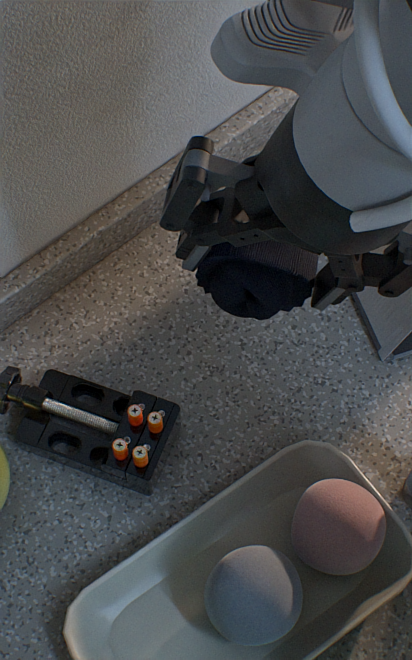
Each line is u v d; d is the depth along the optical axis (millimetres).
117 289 911
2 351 889
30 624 804
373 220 523
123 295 909
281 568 764
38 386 859
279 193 563
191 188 594
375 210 523
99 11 727
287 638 795
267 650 792
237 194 600
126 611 803
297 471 840
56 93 758
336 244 567
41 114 763
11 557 823
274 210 574
